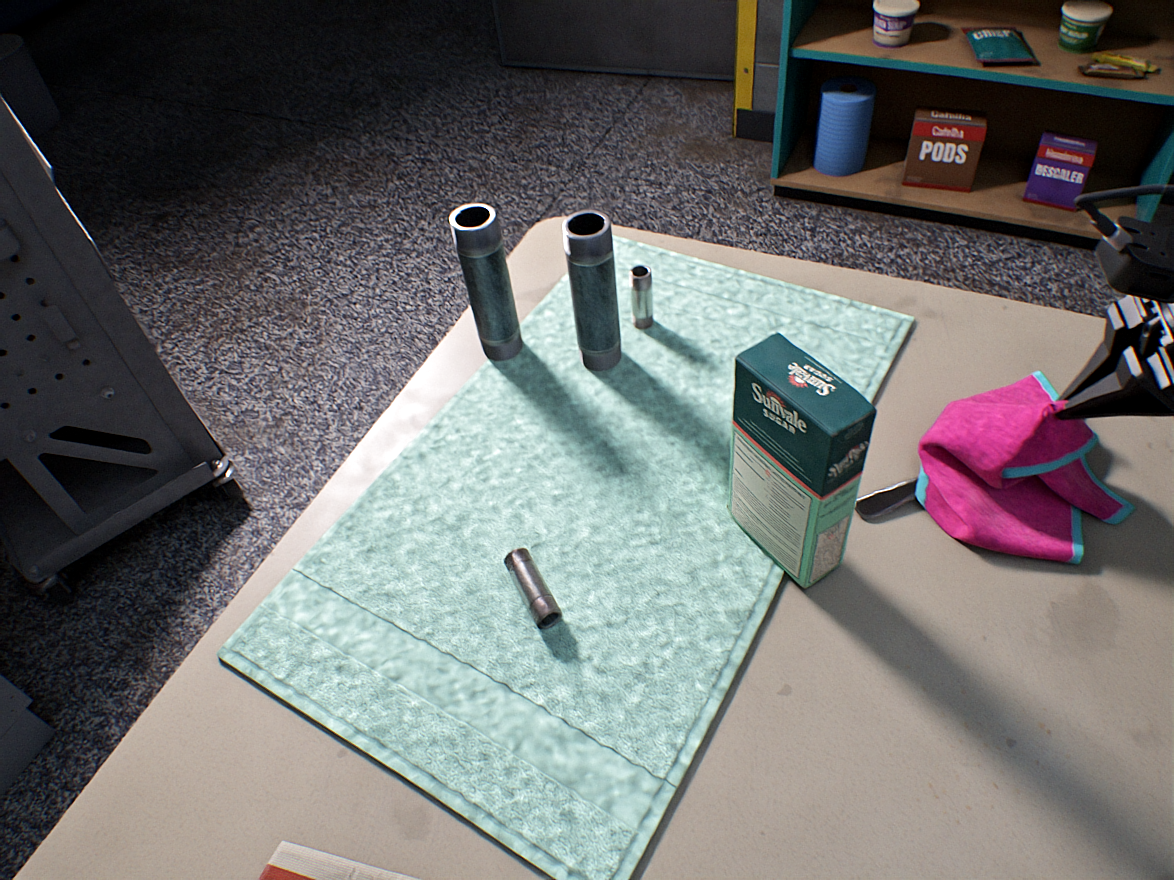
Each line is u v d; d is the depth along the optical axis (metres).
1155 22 1.799
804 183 2.151
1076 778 0.529
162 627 1.547
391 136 2.665
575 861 0.526
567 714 0.588
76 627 1.564
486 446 0.761
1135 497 0.662
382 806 0.564
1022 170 2.097
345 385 1.928
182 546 1.667
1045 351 0.775
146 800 0.581
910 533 0.662
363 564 0.689
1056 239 1.999
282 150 2.674
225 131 2.798
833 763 0.553
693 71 2.683
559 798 0.552
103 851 0.559
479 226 0.724
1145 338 0.562
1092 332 0.785
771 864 0.517
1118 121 1.971
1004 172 2.098
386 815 0.559
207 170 2.639
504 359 0.833
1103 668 0.575
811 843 0.522
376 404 1.877
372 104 2.819
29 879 0.551
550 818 0.544
